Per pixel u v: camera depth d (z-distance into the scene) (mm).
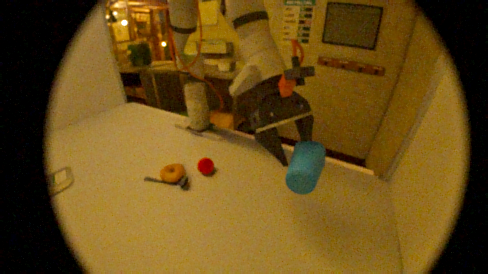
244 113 2199
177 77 2392
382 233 376
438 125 323
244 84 277
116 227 361
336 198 481
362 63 1331
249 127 1960
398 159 489
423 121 396
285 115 297
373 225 398
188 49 1932
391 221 405
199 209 435
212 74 1416
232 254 340
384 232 378
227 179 537
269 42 280
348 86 1493
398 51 1157
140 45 1875
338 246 356
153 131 787
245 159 629
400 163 481
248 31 275
